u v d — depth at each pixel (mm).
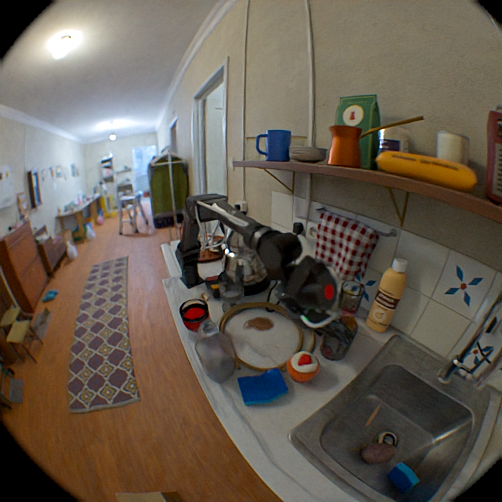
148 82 2068
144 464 440
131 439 573
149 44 1099
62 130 2476
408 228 444
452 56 159
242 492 407
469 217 289
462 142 209
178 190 2259
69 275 2068
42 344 887
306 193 735
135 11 509
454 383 260
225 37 935
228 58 966
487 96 140
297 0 402
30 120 1087
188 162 2225
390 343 456
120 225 3607
